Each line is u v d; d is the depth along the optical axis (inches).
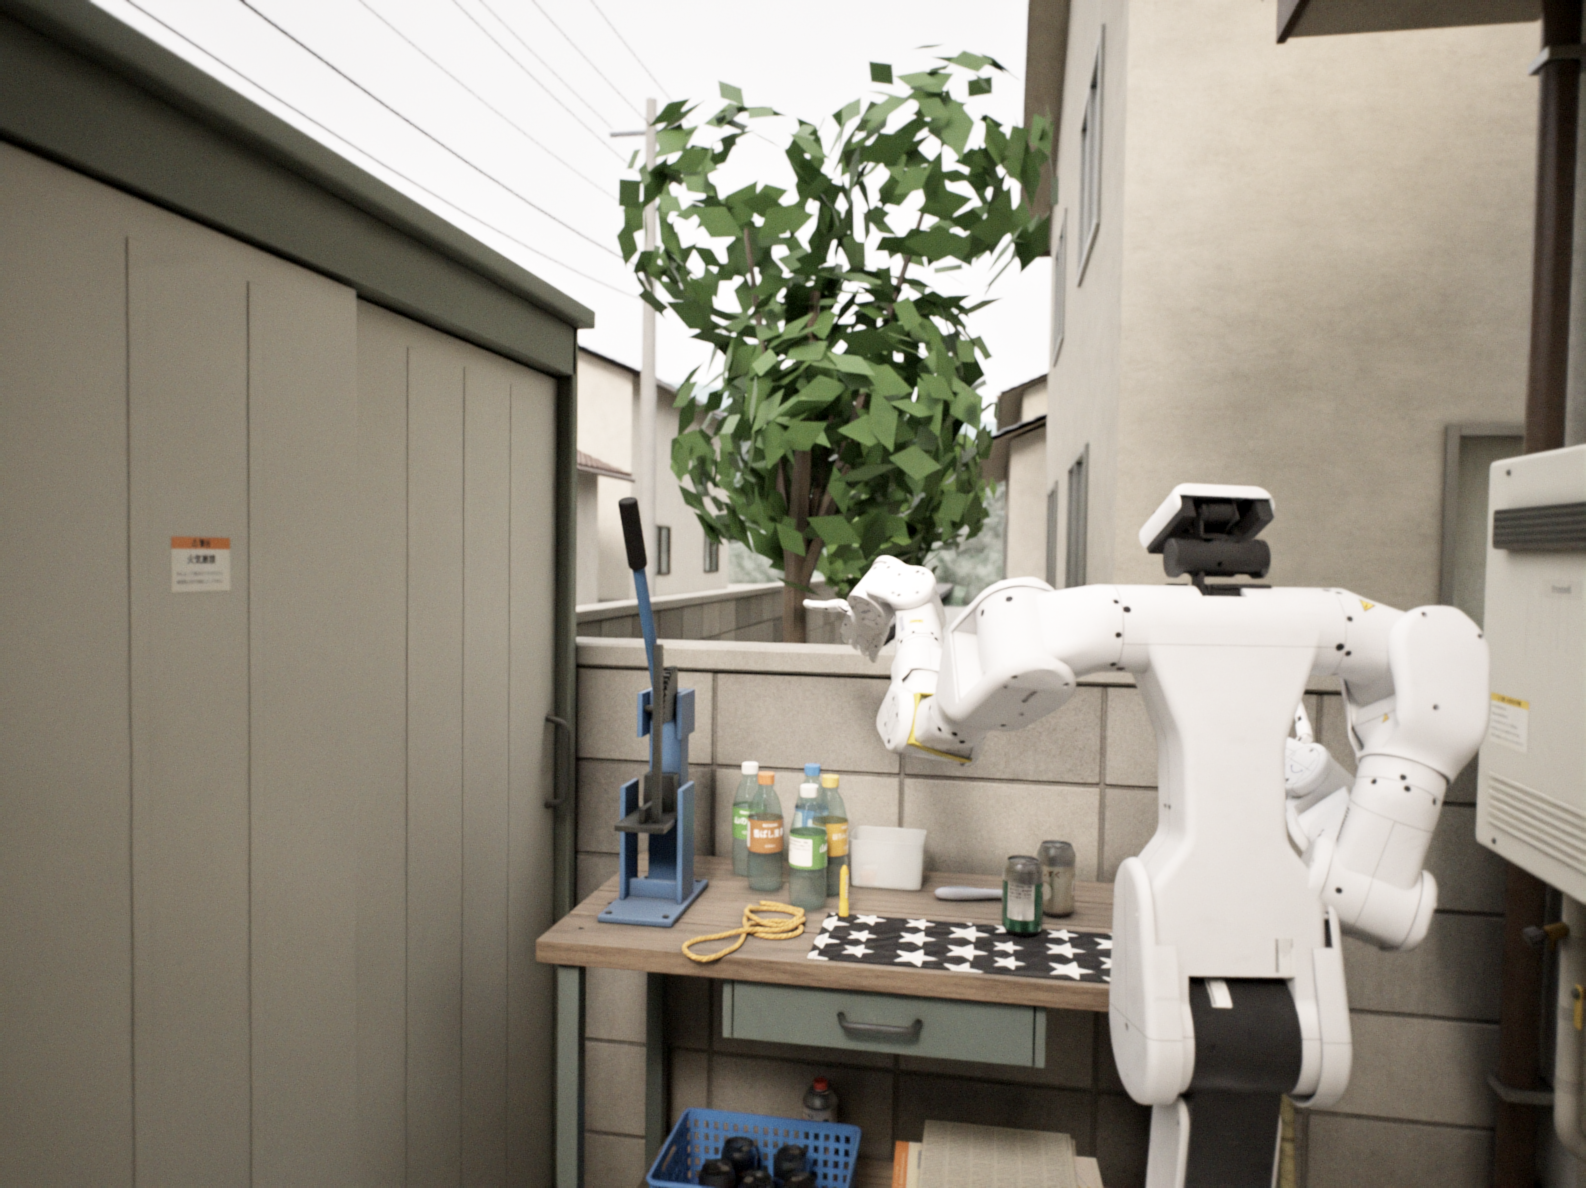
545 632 86.07
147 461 44.03
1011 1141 79.25
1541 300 72.97
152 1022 44.95
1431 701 45.59
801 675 86.21
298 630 53.84
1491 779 64.66
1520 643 61.48
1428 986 78.56
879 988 63.88
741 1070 88.07
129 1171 43.91
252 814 50.69
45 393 39.25
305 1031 55.10
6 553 37.84
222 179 47.25
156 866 44.98
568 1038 68.32
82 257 40.70
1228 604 47.76
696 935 68.97
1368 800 46.18
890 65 152.27
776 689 86.50
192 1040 47.25
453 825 71.96
